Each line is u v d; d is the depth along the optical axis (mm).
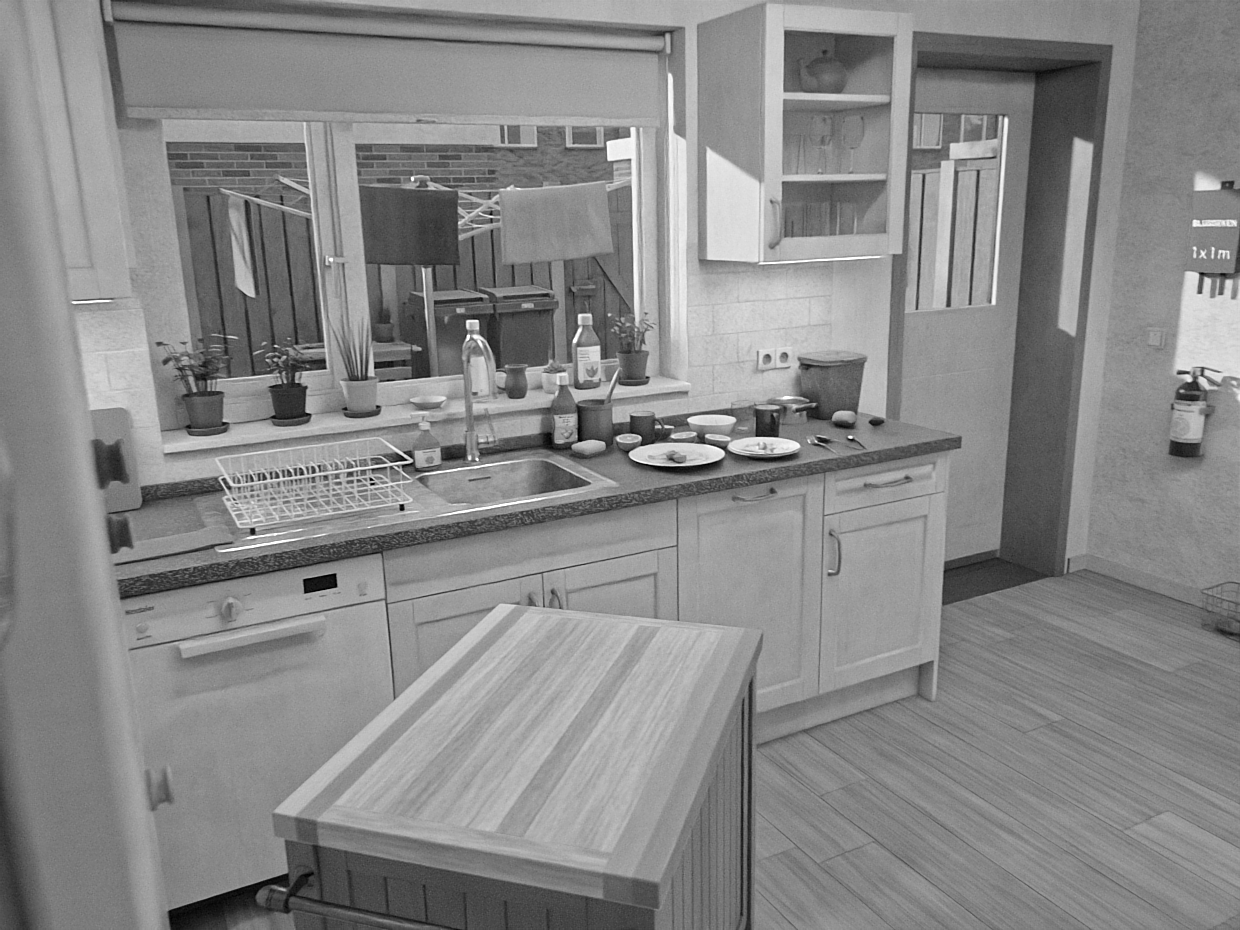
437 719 1425
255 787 2279
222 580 2150
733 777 1605
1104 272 4139
